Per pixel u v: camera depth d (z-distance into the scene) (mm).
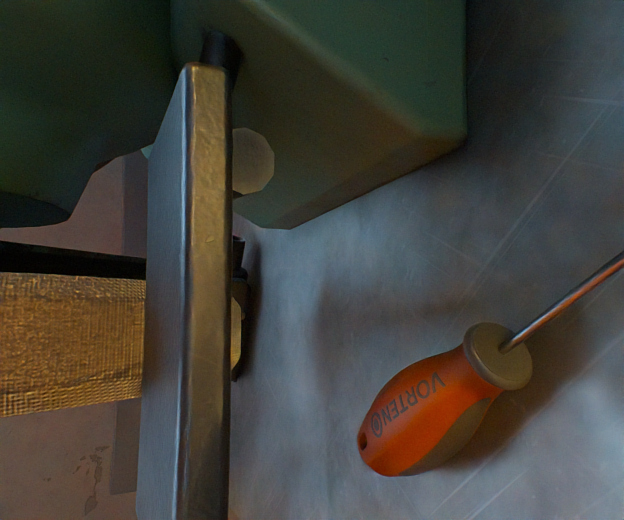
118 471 469
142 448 115
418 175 199
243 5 151
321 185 228
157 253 108
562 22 144
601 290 130
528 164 151
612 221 128
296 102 179
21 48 152
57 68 161
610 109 130
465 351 137
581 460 134
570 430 137
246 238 412
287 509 311
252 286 392
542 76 149
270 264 356
